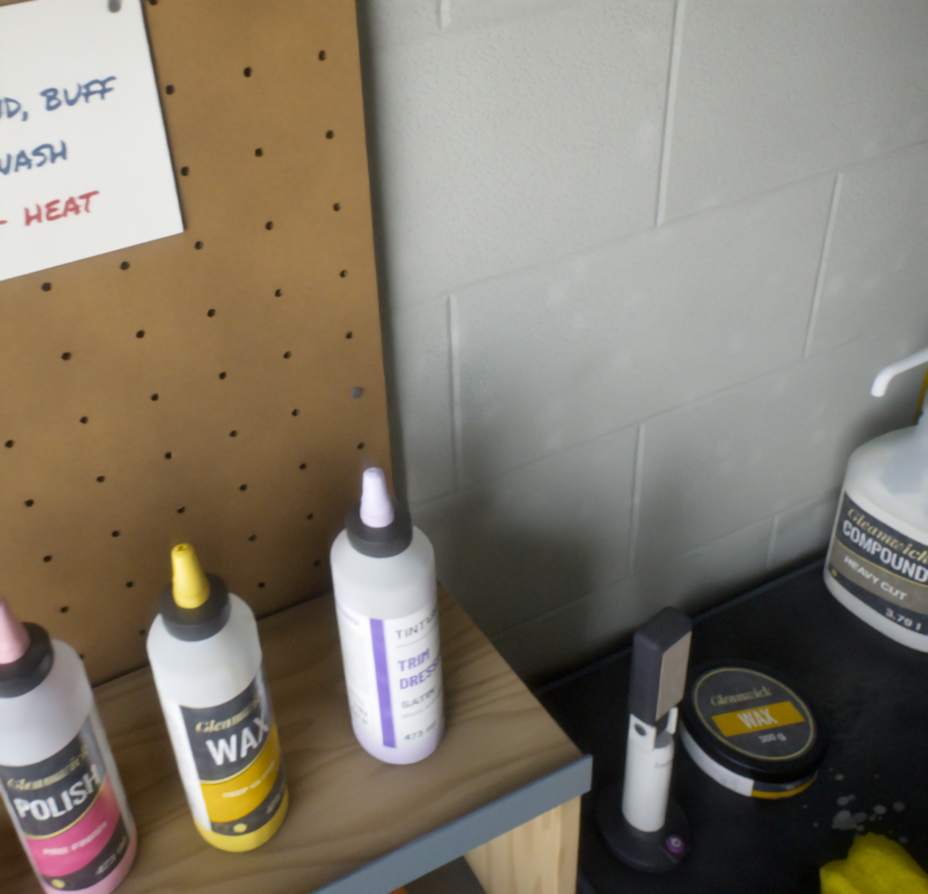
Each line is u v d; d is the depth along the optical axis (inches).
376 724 21.05
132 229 20.10
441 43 22.40
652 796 26.75
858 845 25.79
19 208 18.97
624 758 30.79
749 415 33.39
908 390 36.62
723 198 28.27
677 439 32.42
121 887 19.94
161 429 22.77
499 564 31.64
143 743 23.24
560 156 25.23
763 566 38.12
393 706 20.50
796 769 27.75
